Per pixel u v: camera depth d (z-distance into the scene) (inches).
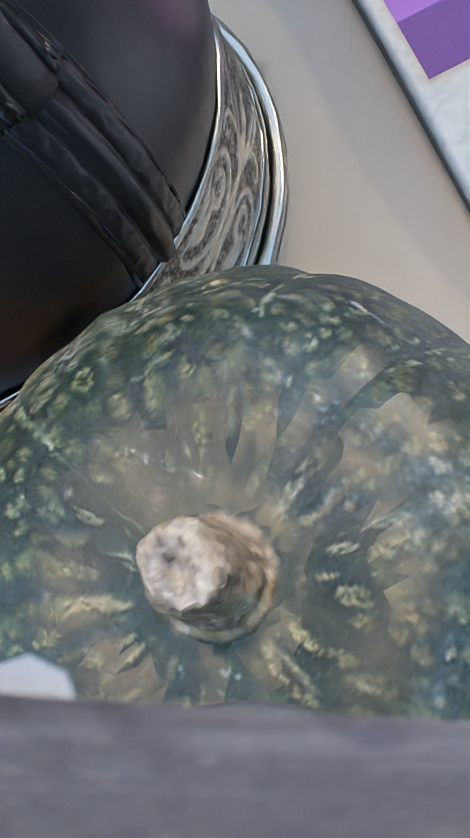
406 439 4.58
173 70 5.59
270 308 4.96
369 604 4.43
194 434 4.74
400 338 4.90
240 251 6.85
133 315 5.29
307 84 7.37
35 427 4.97
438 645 4.35
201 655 4.55
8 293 5.39
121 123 5.31
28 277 5.40
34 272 5.40
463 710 4.34
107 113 5.22
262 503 4.65
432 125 6.67
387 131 7.11
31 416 5.03
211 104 6.16
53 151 5.08
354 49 7.34
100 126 5.21
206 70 5.99
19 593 4.76
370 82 7.24
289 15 7.56
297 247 7.06
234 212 6.66
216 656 4.54
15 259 5.27
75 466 4.80
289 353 4.78
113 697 4.59
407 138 7.06
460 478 4.55
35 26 4.86
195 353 4.84
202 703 4.51
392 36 6.85
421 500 4.50
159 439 4.76
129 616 4.67
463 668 4.35
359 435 4.59
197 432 4.74
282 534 4.60
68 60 4.99
